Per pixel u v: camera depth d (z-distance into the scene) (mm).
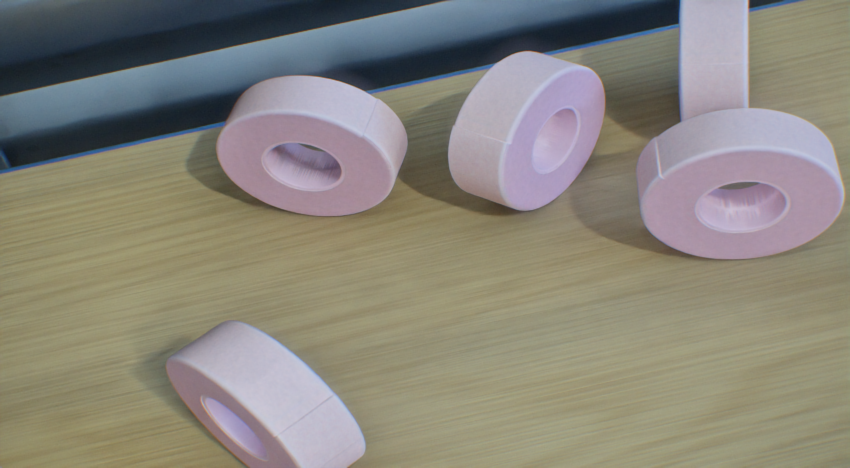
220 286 601
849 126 620
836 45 660
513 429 529
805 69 651
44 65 716
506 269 587
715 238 563
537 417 531
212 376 479
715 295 562
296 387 479
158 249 622
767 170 532
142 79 741
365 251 605
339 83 586
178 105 750
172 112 753
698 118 541
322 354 567
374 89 701
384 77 762
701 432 517
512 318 567
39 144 752
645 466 510
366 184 600
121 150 674
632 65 669
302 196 614
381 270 596
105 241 630
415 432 534
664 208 550
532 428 528
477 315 571
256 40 738
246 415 479
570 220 602
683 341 548
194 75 744
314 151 624
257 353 483
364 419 541
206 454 539
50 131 747
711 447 512
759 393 526
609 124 642
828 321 546
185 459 539
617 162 623
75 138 753
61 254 628
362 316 579
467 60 764
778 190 558
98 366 578
